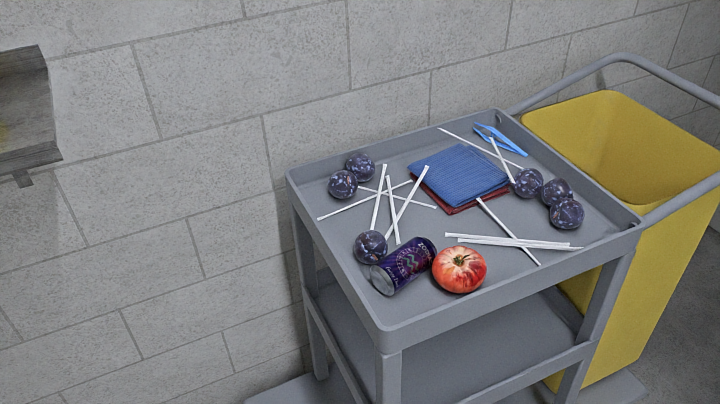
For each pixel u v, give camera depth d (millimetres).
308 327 1478
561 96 1510
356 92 1216
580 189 1133
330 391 1596
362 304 893
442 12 1191
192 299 1365
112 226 1151
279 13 1039
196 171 1160
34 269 1132
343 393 1589
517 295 947
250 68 1078
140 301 1299
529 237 1061
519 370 1220
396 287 936
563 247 1010
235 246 1325
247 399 1586
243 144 1170
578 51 1437
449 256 959
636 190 1411
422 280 989
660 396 1724
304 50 1104
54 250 1126
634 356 1522
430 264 981
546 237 1060
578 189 1139
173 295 1332
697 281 2064
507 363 1234
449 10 1195
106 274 1214
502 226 1068
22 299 1160
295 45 1090
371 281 991
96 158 1051
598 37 1438
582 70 1346
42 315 1205
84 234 1134
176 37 984
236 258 1349
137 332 1351
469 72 1321
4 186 1007
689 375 1775
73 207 1089
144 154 1088
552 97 1497
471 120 1305
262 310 1498
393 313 936
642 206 1054
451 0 1183
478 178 1150
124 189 1113
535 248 1039
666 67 1633
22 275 1128
